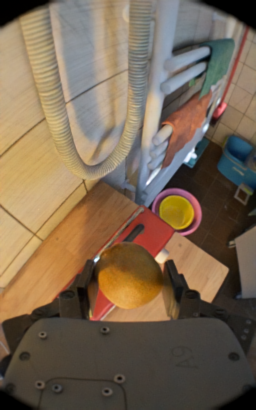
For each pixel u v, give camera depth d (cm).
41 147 25.9
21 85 16.3
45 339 6.4
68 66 19.6
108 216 44.3
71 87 22.7
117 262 12.5
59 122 18.7
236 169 133.6
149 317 35.4
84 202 45.5
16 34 10.8
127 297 12.5
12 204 27.1
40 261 39.5
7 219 27.7
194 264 40.0
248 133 131.0
